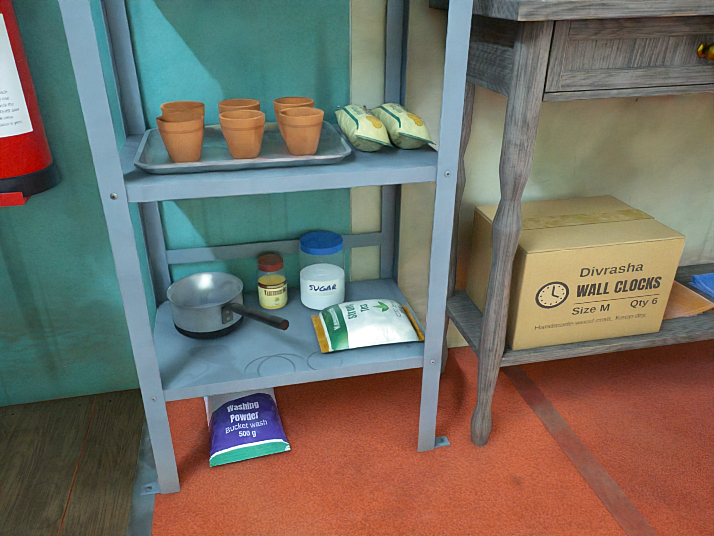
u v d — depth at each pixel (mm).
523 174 863
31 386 1216
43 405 1226
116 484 1036
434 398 1051
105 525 960
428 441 1096
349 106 973
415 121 902
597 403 1229
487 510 985
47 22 935
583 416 1193
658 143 1272
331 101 1083
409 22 1049
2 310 1130
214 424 1112
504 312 978
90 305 1163
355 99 1090
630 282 1038
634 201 1327
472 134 1171
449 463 1078
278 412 1188
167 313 1134
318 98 1075
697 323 1137
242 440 1083
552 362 1358
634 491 1023
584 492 1020
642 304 1068
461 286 1332
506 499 1005
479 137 1177
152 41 977
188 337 1059
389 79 1075
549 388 1273
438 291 948
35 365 1197
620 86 848
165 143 837
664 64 853
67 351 1198
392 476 1050
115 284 1154
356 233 1216
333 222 1193
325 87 1069
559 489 1025
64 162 1033
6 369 1187
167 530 952
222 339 1053
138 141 976
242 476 1051
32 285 1120
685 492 1022
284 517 972
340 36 1035
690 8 770
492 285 961
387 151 921
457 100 811
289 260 1211
